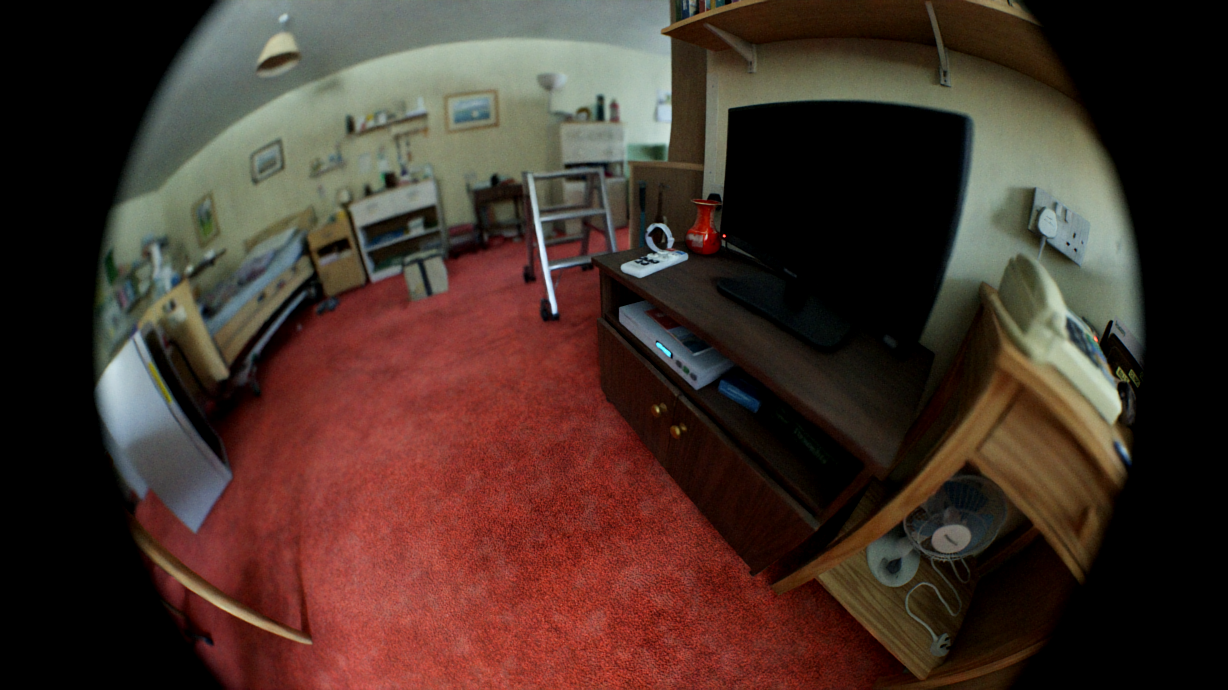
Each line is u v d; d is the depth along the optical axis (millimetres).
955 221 185
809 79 450
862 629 346
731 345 450
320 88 1248
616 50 2606
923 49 178
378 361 1308
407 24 1115
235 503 418
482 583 549
